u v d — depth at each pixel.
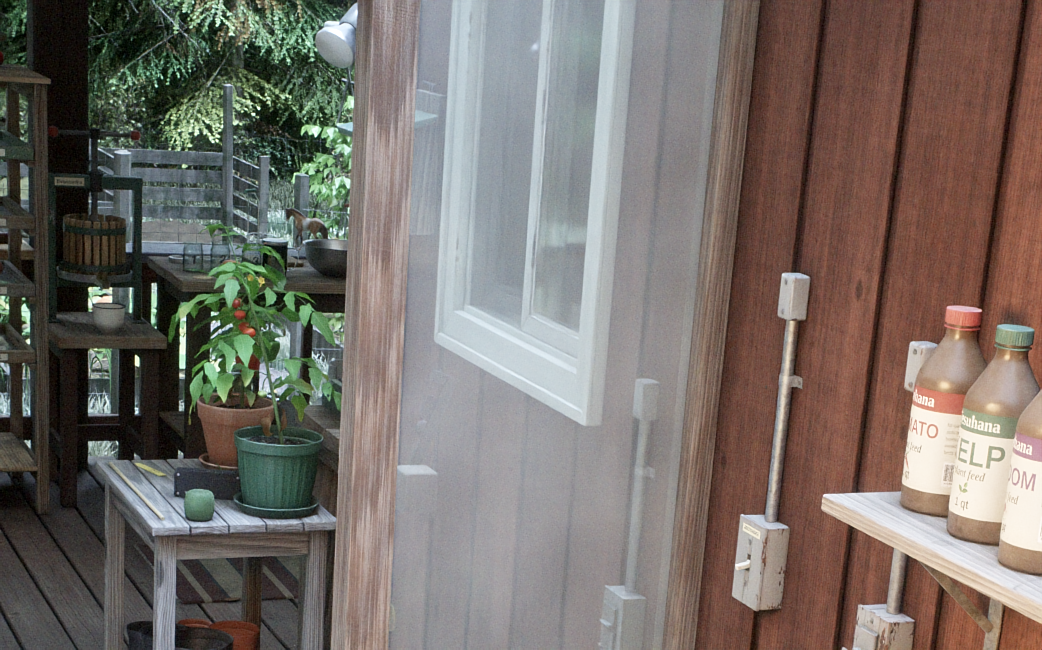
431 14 4.112
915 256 2.629
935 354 2.364
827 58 2.793
